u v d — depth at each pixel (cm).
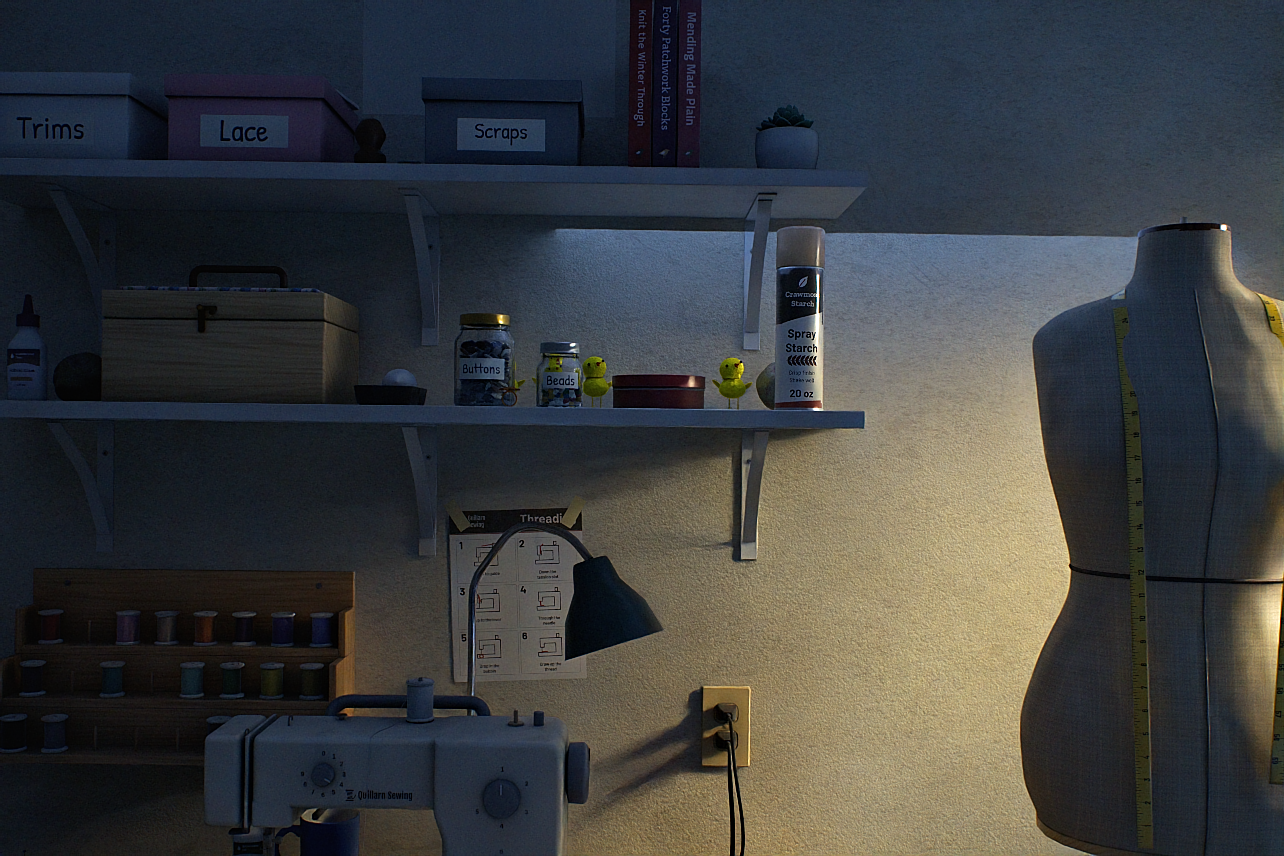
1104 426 136.7
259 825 131.3
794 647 173.7
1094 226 173.7
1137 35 173.6
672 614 173.6
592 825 173.6
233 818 131.3
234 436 172.9
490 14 172.8
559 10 172.9
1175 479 133.0
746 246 173.0
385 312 173.0
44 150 151.4
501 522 173.2
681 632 173.6
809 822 173.9
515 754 130.3
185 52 172.5
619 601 146.4
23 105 151.4
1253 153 173.8
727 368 164.6
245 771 131.2
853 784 173.9
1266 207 173.9
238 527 173.0
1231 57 173.7
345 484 173.1
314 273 172.9
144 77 172.5
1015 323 173.7
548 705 173.5
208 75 151.1
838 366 173.5
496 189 154.6
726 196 157.3
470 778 130.2
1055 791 141.8
